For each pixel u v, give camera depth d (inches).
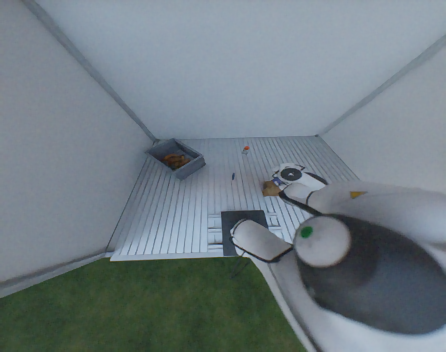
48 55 17.94
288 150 43.22
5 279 13.43
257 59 23.22
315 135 47.63
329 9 17.65
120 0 16.33
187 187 34.18
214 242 25.78
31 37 16.34
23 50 15.58
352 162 36.90
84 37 19.59
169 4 16.77
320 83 28.09
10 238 13.89
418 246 3.12
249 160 40.38
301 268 4.37
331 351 3.77
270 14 17.92
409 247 3.06
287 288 5.92
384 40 21.16
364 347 3.55
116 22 18.18
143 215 29.44
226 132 44.39
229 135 46.21
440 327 2.25
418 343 2.46
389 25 19.42
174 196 32.49
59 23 18.09
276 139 47.13
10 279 13.75
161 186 34.46
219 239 26.12
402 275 2.65
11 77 14.55
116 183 28.64
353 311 3.02
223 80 26.73
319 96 31.34
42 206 16.52
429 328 2.30
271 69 24.95
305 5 17.23
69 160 19.80
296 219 28.54
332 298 3.37
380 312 2.64
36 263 15.72
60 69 19.26
